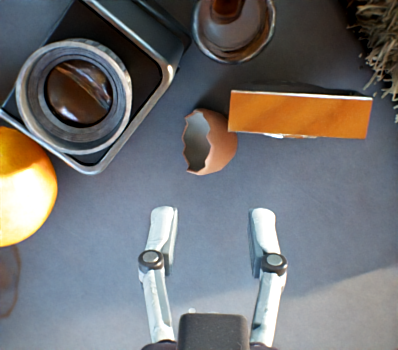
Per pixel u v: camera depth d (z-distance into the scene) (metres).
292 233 0.389
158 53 0.257
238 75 0.343
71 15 0.251
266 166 0.368
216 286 0.407
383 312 0.416
